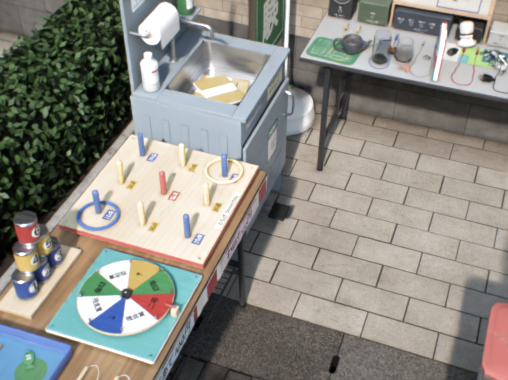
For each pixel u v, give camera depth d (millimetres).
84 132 3250
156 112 3106
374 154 4162
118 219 2697
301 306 3372
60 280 2537
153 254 2605
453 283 3492
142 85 3121
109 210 2729
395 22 3751
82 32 3381
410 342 3245
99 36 3344
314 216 3794
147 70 3016
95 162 3353
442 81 3450
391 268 3549
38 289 2483
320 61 3559
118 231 2654
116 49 3302
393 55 3603
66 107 3048
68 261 2583
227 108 3020
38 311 2450
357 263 3568
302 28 4215
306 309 3360
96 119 3307
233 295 3410
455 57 3590
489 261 3598
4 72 3122
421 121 4338
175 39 3362
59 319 2395
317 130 4310
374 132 4306
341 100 4202
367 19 3791
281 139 3600
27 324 2412
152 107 3096
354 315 3342
